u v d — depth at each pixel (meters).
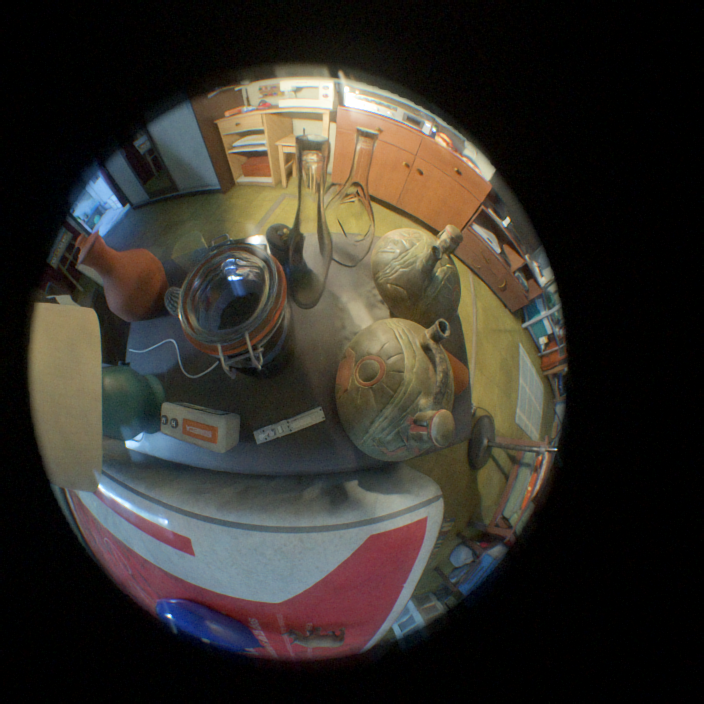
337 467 0.284
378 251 0.247
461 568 0.520
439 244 0.167
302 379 0.308
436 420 0.128
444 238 0.181
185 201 1.219
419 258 0.199
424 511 0.161
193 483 0.264
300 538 0.168
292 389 0.306
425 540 0.145
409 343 0.183
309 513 0.198
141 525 0.157
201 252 0.360
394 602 0.124
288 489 0.276
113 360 0.741
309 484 0.296
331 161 1.044
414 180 0.640
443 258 0.190
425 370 0.168
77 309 0.097
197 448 0.295
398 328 0.200
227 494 0.242
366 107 0.284
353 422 0.205
